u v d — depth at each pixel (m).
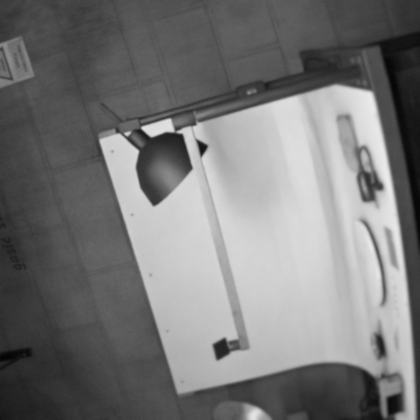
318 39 1.723
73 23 1.864
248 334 1.920
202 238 1.872
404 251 1.104
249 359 1.941
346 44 1.709
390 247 1.200
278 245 1.828
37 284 2.108
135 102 1.888
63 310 2.114
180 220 1.872
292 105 1.665
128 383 2.139
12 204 2.054
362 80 1.075
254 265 1.860
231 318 1.918
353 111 1.251
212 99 1.344
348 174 1.498
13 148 2.004
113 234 2.008
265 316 1.893
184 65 1.828
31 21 1.888
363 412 1.697
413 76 1.683
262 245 1.839
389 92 1.039
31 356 2.154
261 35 1.758
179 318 1.953
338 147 1.526
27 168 2.011
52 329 2.142
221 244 1.215
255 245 1.843
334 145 1.551
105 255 2.031
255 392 2.051
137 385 2.134
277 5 1.724
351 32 1.696
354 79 1.085
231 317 1.917
